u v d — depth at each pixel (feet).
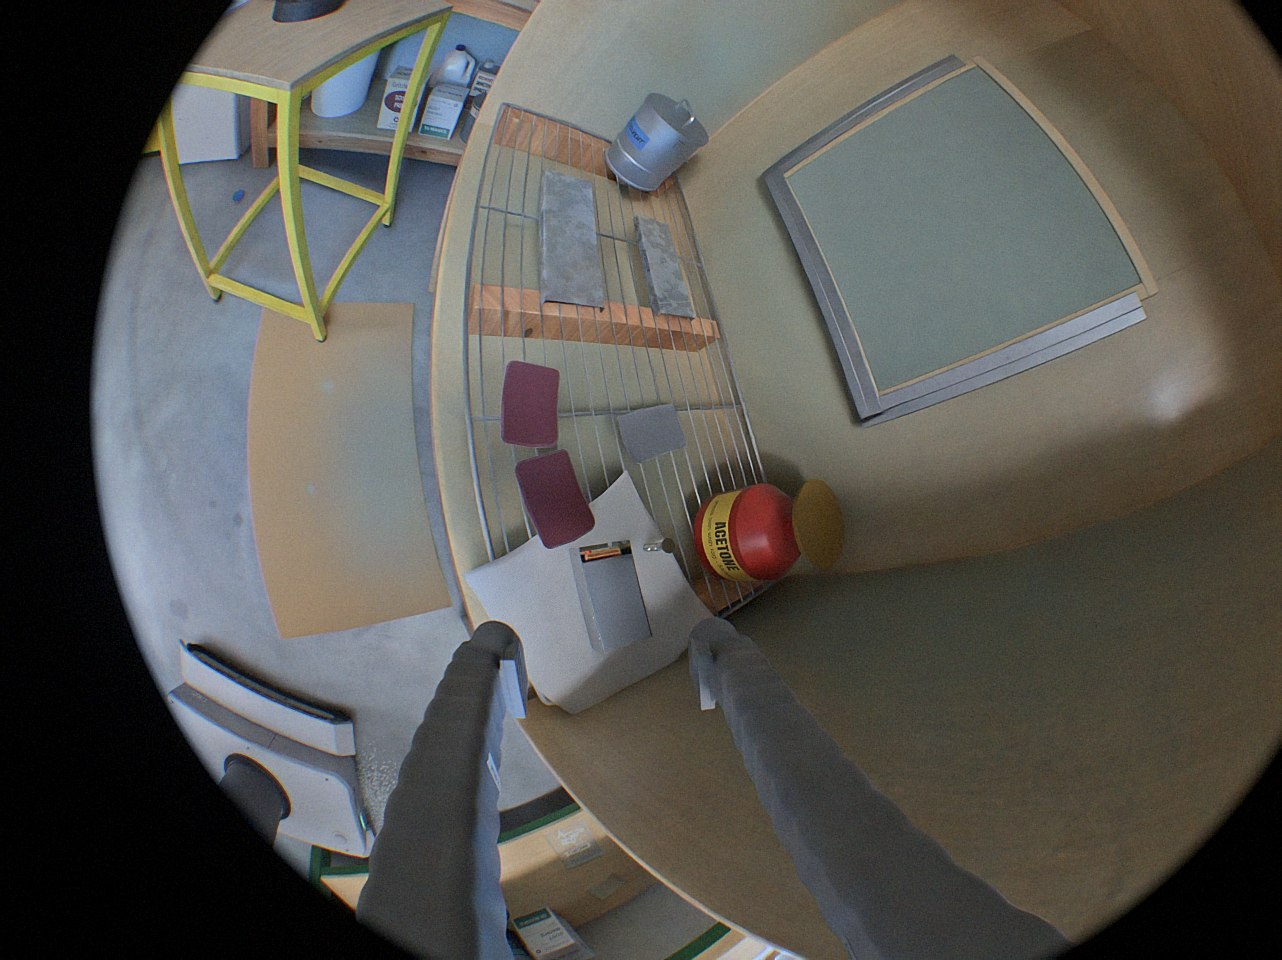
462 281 1.440
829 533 1.566
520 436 1.223
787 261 2.194
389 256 2.721
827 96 1.889
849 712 0.744
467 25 2.160
